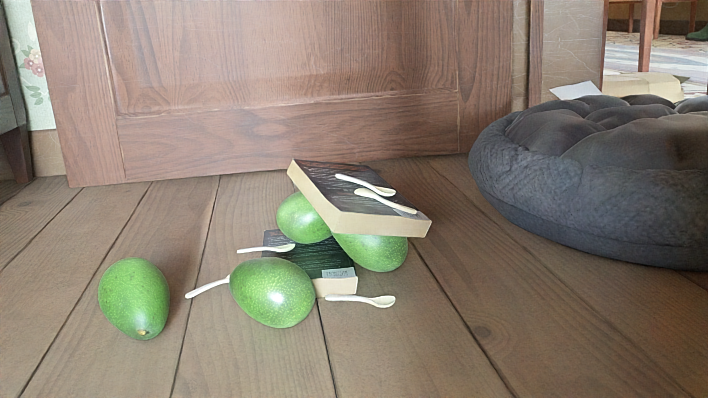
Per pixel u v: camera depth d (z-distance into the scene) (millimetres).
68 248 846
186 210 981
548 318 581
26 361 563
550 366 505
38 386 523
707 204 610
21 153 1199
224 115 1122
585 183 680
